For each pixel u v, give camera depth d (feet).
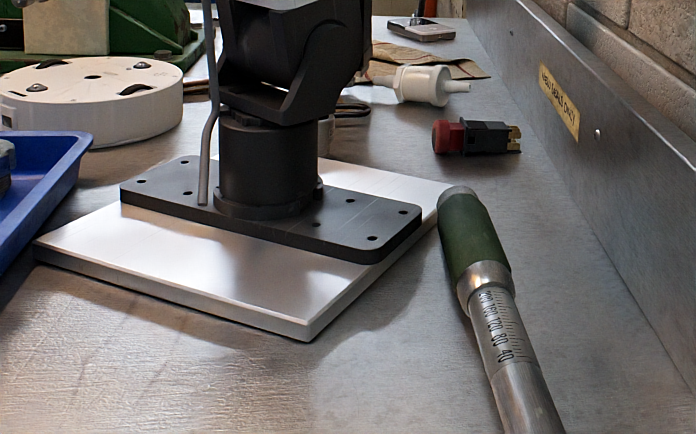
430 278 1.489
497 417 1.112
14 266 1.361
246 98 1.520
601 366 1.258
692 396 1.197
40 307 1.249
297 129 1.523
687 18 1.672
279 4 1.452
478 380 1.194
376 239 1.485
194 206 1.529
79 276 1.356
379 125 2.341
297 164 1.536
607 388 1.202
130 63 2.283
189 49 2.813
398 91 2.544
